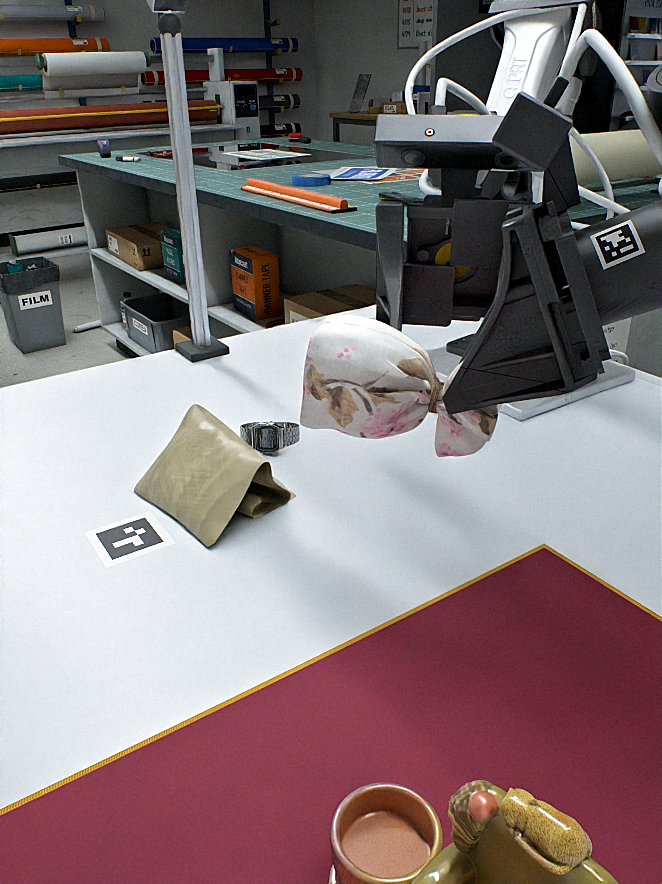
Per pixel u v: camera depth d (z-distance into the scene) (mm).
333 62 6452
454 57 4334
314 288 2420
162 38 849
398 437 794
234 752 426
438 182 596
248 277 2276
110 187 3246
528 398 417
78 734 444
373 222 1617
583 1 661
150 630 527
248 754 425
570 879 258
